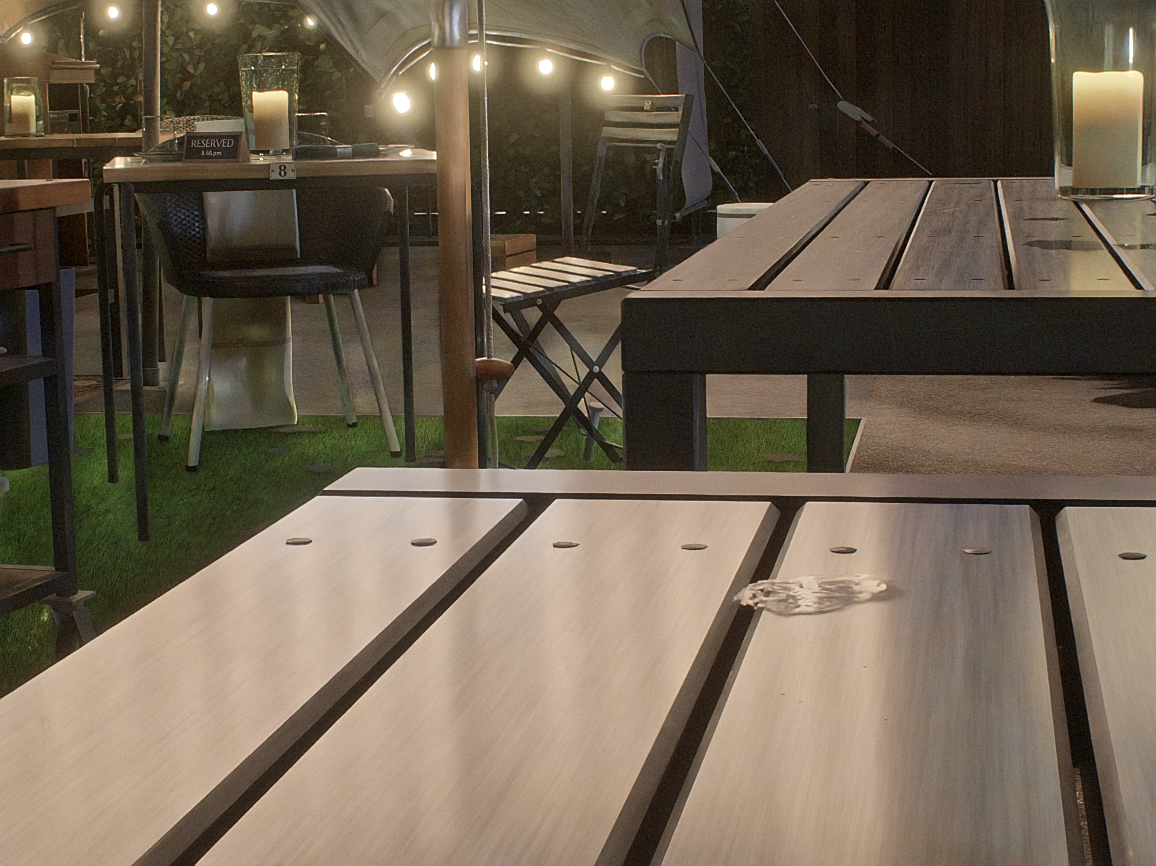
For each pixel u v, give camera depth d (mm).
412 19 6622
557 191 12356
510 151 12173
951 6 12007
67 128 10687
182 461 5373
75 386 6658
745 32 12214
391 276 10383
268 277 5288
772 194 12337
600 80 12054
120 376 6801
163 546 4375
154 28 6544
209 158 4468
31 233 3172
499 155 12263
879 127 12177
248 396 5800
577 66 12174
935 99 12099
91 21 12667
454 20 2434
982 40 12000
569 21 8734
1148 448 5268
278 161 4484
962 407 5972
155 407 6272
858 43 12125
